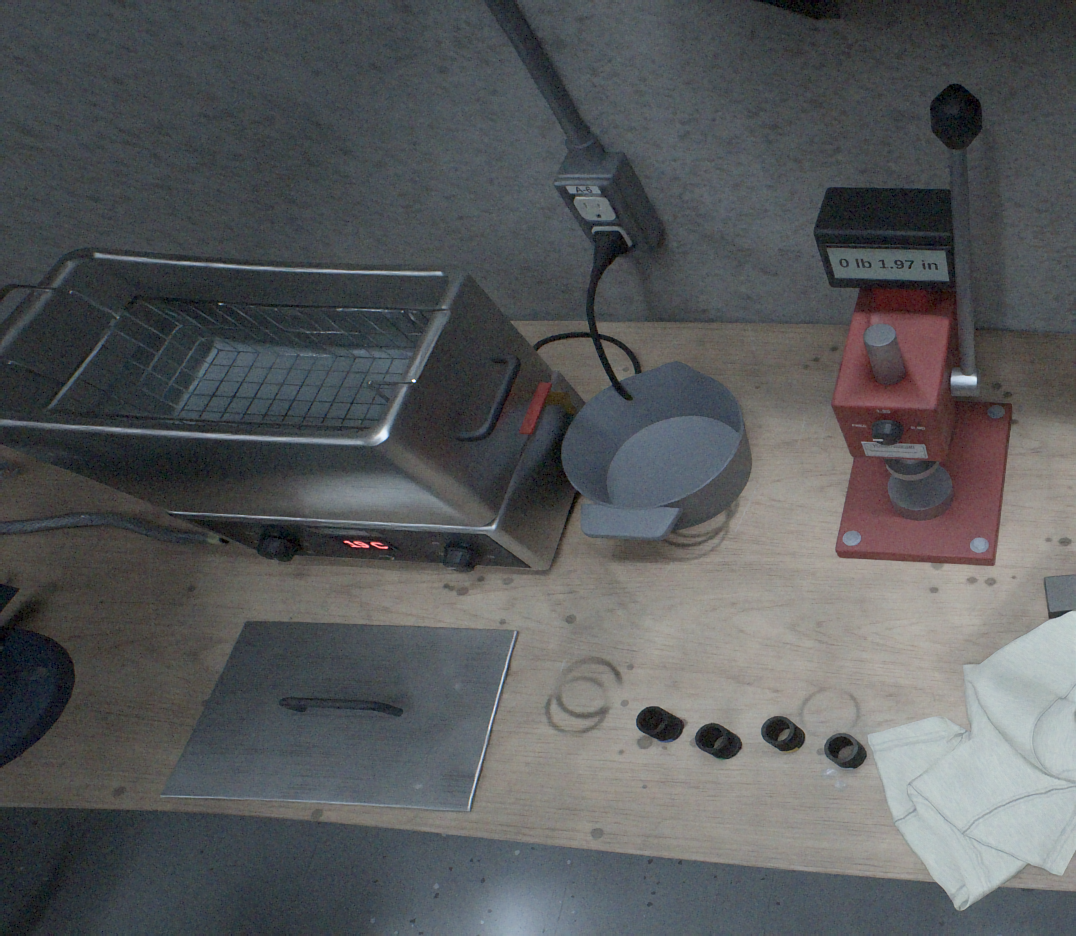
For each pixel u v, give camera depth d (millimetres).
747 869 1581
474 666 803
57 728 780
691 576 848
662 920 1540
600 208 764
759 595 840
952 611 834
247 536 790
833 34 636
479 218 841
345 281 681
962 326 655
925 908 1556
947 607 835
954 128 515
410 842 1590
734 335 974
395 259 905
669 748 777
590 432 861
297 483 668
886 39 639
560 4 621
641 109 709
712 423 918
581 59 664
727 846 741
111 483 691
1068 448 909
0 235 921
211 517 752
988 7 609
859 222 598
